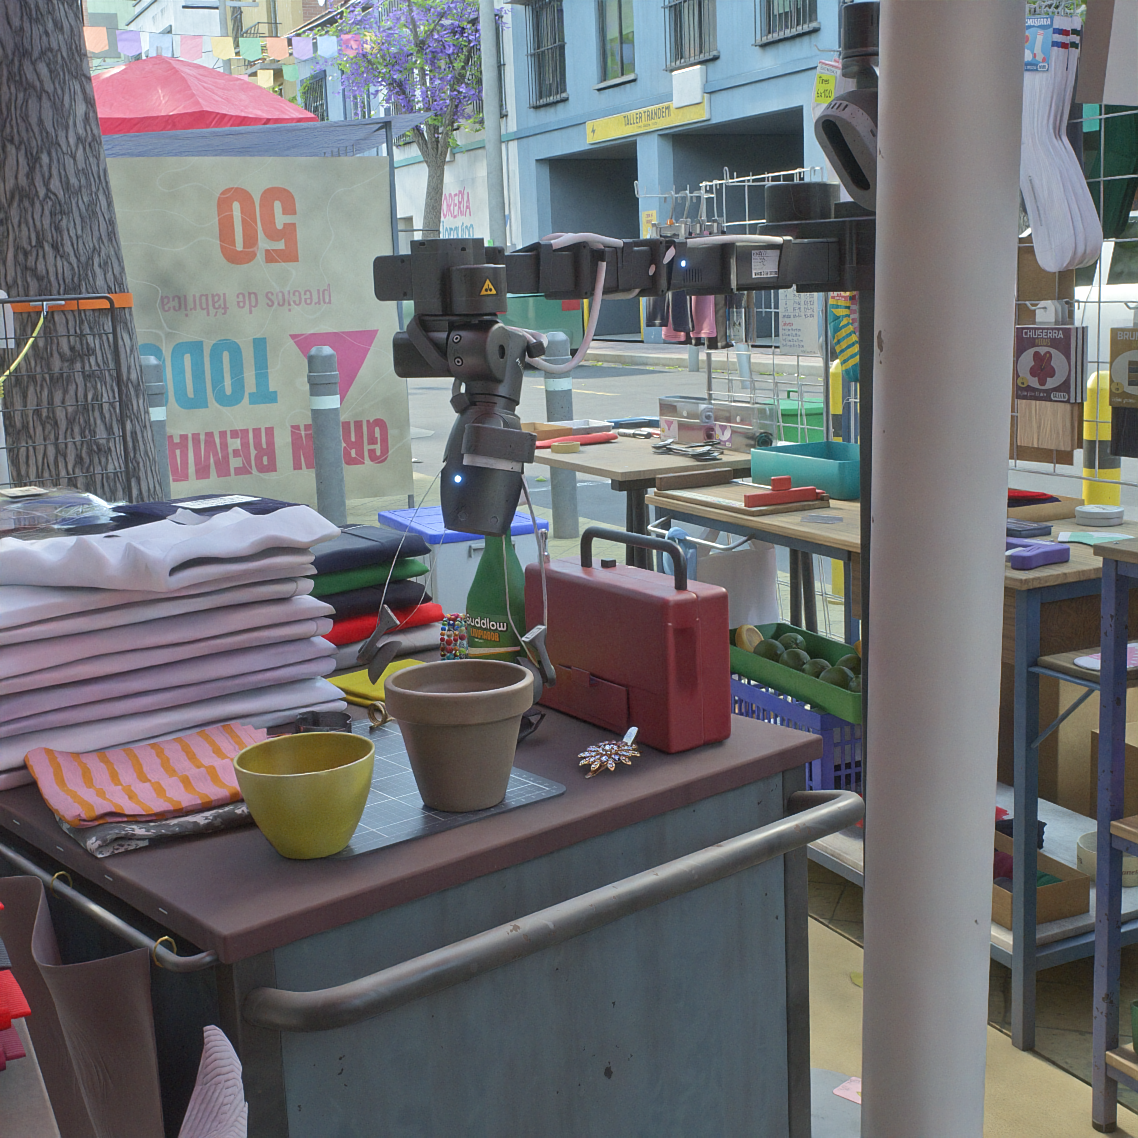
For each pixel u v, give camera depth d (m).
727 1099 1.347
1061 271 2.705
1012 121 0.346
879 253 0.362
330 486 6.483
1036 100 2.606
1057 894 2.390
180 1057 1.104
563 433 3.898
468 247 1.250
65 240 3.372
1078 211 2.561
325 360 6.387
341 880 1.074
